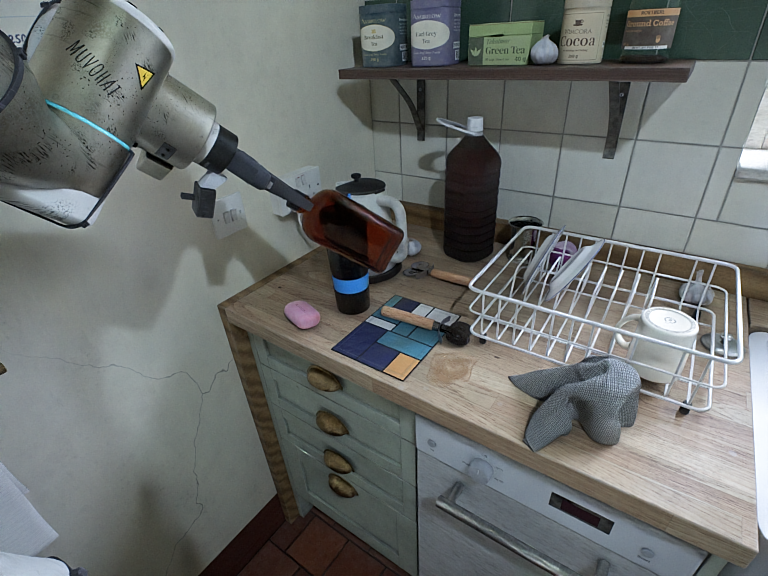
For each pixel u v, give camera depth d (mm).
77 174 366
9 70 279
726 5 716
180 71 764
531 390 673
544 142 1000
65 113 357
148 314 840
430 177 1228
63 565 212
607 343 776
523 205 1103
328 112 1101
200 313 942
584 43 748
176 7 728
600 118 909
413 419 792
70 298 715
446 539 909
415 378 727
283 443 1232
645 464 560
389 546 1153
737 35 726
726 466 549
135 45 379
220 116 854
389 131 1237
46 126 318
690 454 568
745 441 579
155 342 869
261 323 895
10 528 648
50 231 665
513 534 757
